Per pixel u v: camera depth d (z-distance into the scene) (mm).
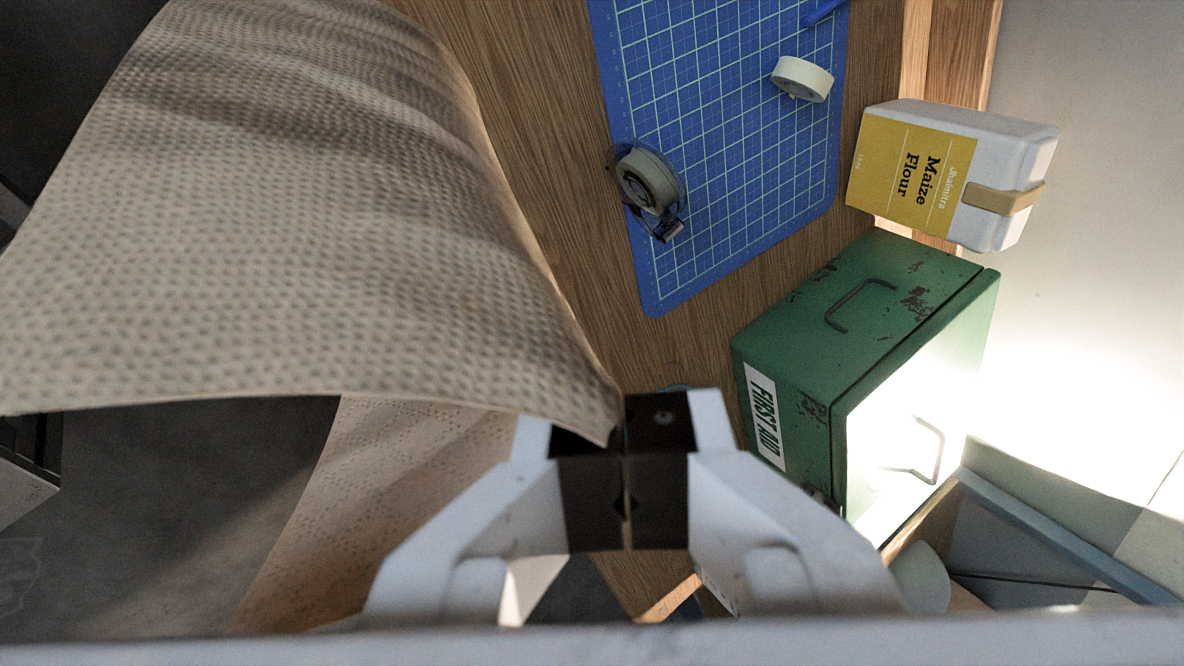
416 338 86
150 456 1234
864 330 715
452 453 142
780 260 749
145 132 115
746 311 757
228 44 145
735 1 530
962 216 648
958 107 678
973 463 1157
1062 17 626
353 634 51
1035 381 927
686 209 611
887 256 787
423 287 94
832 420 669
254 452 1360
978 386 1028
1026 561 1204
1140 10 574
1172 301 703
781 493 71
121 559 1297
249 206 103
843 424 658
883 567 61
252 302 88
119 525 1262
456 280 97
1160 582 966
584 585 2422
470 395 80
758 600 58
